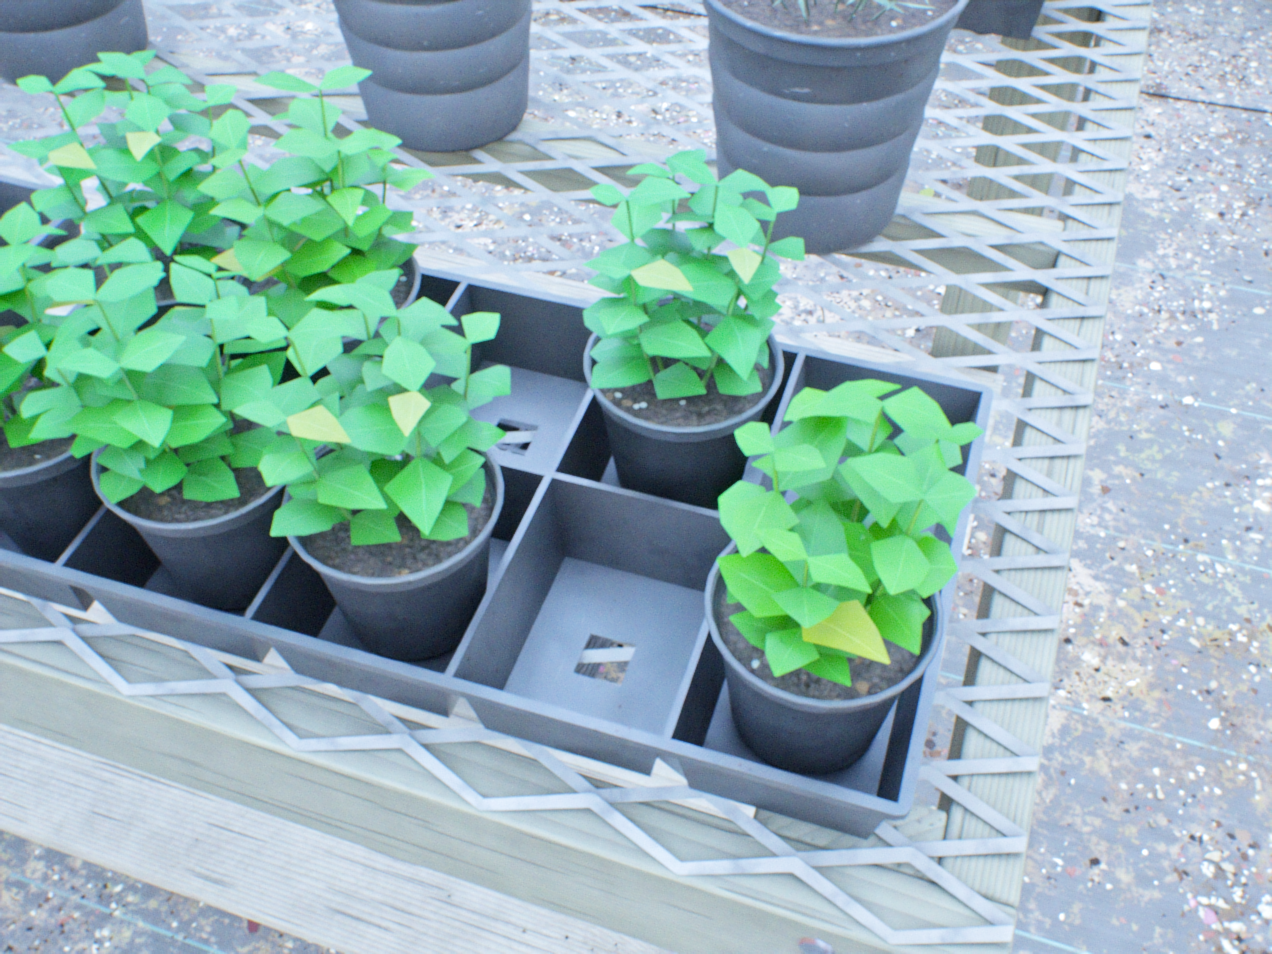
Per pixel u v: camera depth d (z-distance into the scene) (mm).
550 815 606
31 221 599
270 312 693
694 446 658
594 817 605
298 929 1130
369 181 676
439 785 617
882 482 473
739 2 797
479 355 806
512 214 2243
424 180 2313
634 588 689
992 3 1059
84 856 1185
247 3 2757
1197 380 1952
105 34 1013
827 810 575
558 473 671
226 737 642
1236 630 1639
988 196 1442
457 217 2238
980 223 916
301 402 540
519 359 802
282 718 643
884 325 839
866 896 579
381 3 868
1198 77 2535
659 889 599
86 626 677
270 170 663
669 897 602
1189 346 2004
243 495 625
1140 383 1948
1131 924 1380
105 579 625
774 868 584
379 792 627
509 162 1001
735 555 518
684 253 643
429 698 620
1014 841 591
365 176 680
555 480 670
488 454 628
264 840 1187
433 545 605
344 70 652
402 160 1037
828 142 801
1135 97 1027
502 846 624
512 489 684
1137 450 1853
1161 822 1460
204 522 600
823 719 554
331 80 647
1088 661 1608
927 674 586
